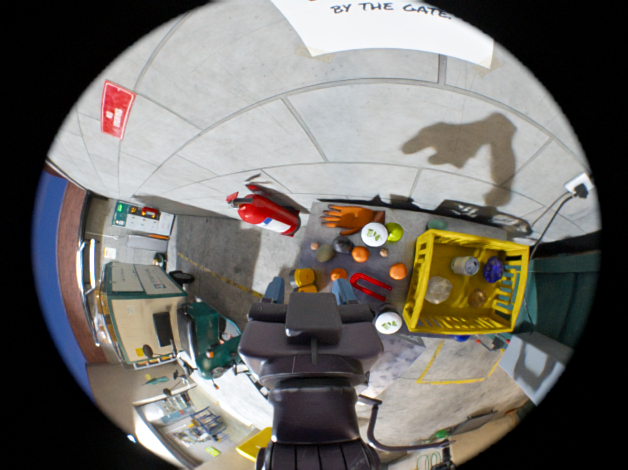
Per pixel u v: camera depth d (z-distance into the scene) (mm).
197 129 236
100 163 221
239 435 1571
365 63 87
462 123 122
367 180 424
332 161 361
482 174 205
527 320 249
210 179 583
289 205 883
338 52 76
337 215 613
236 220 2033
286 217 798
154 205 1816
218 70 91
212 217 2281
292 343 81
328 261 611
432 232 347
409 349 520
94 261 1181
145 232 2549
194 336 1198
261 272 1757
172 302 1313
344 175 425
